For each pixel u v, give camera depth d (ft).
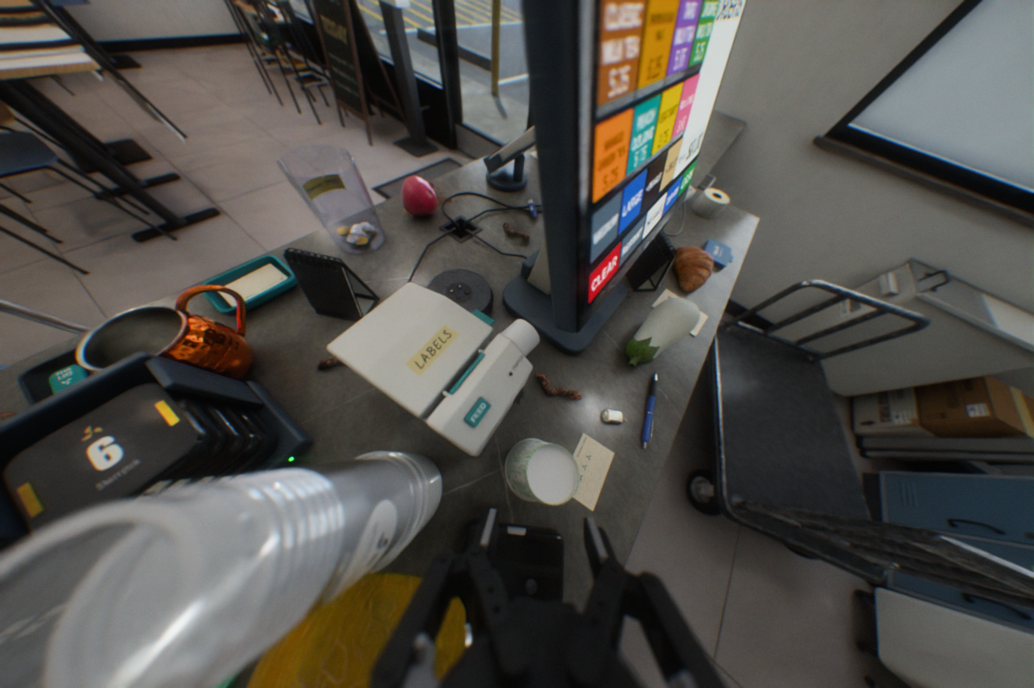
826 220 3.935
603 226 0.566
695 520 3.621
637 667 2.809
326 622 0.487
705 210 2.148
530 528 0.861
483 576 0.383
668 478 3.863
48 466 0.568
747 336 4.299
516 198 1.975
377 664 0.282
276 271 1.288
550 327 1.300
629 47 0.383
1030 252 3.065
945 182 3.130
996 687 2.267
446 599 0.415
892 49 2.769
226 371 0.930
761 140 3.797
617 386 1.258
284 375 1.077
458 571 0.423
